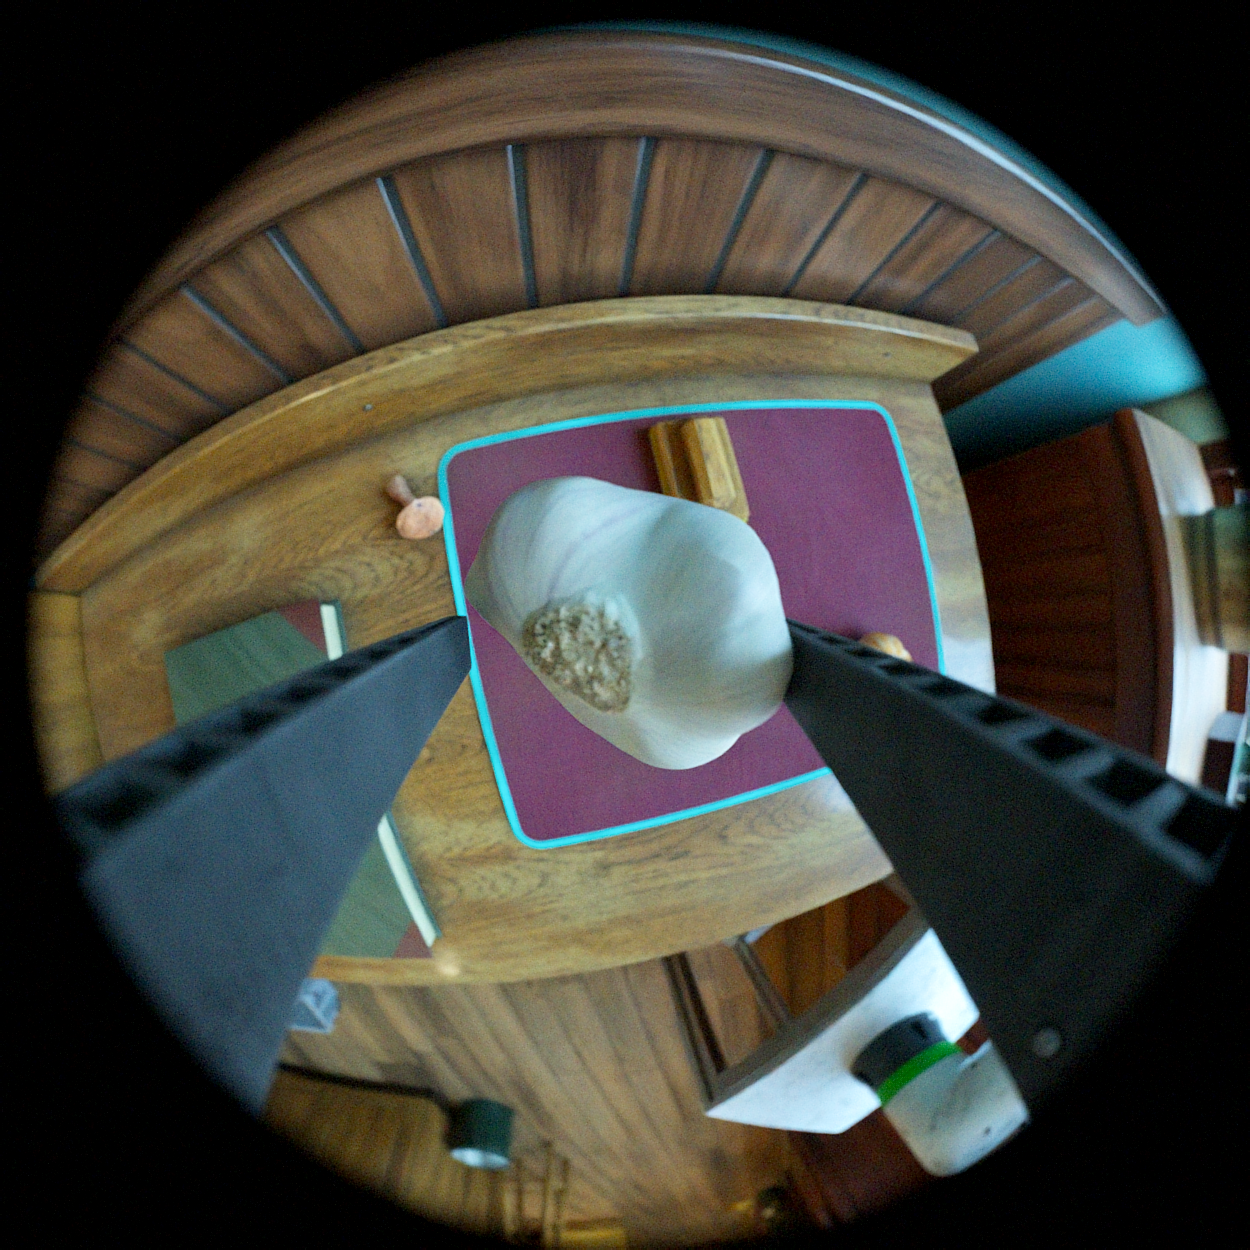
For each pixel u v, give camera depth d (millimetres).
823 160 130
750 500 344
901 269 224
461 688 320
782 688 75
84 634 241
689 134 109
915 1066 310
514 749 323
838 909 1233
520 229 172
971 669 384
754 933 1041
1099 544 362
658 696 76
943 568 376
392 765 56
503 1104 1085
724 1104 360
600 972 1127
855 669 59
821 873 364
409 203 126
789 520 349
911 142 92
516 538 75
